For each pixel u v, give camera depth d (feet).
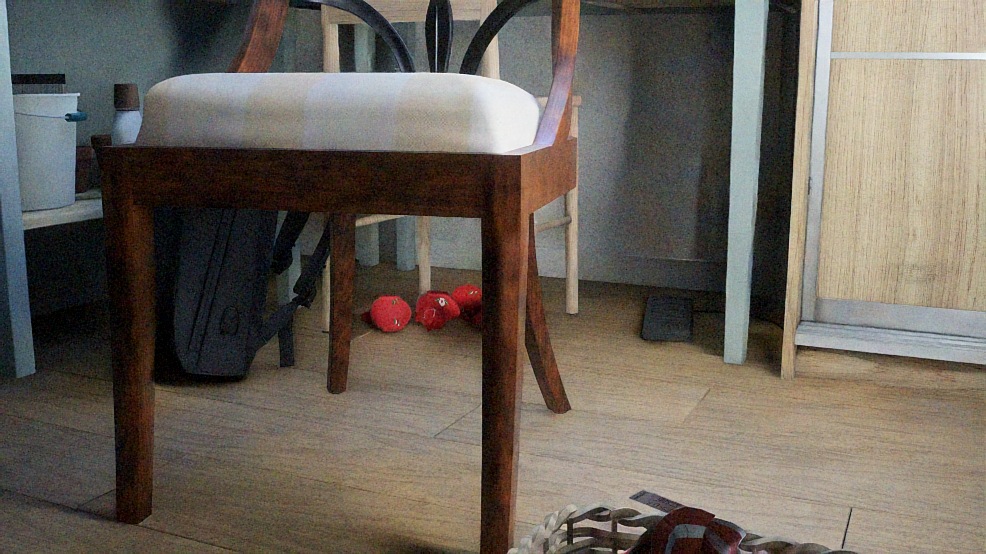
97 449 4.242
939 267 5.023
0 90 4.984
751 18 5.208
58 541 3.380
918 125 4.948
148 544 3.371
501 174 3.006
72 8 6.707
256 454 4.208
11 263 5.139
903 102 4.959
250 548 3.355
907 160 4.999
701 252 7.517
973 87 4.811
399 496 3.794
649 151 7.550
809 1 4.910
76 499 3.728
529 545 1.998
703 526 1.475
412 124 3.144
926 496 3.782
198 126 3.328
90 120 6.946
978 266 4.943
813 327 5.257
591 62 7.617
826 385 5.192
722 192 7.372
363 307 6.955
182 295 4.949
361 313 6.776
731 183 5.405
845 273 5.225
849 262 5.207
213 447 4.283
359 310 6.864
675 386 5.176
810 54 4.953
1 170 5.034
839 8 5.008
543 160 3.303
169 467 4.054
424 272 7.237
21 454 4.171
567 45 3.838
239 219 5.054
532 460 4.162
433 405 4.863
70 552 3.301
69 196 5.741
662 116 7.460
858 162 5.101
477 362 5.609
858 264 5.189
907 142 4.984
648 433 4.484
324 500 3.751
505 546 3.158
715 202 7.407
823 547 1.975
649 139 7.533
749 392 5.081
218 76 3.398
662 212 7.590
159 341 5.209
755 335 6.221
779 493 3.822
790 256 5.170
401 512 3.651
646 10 7.092
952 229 4.966
